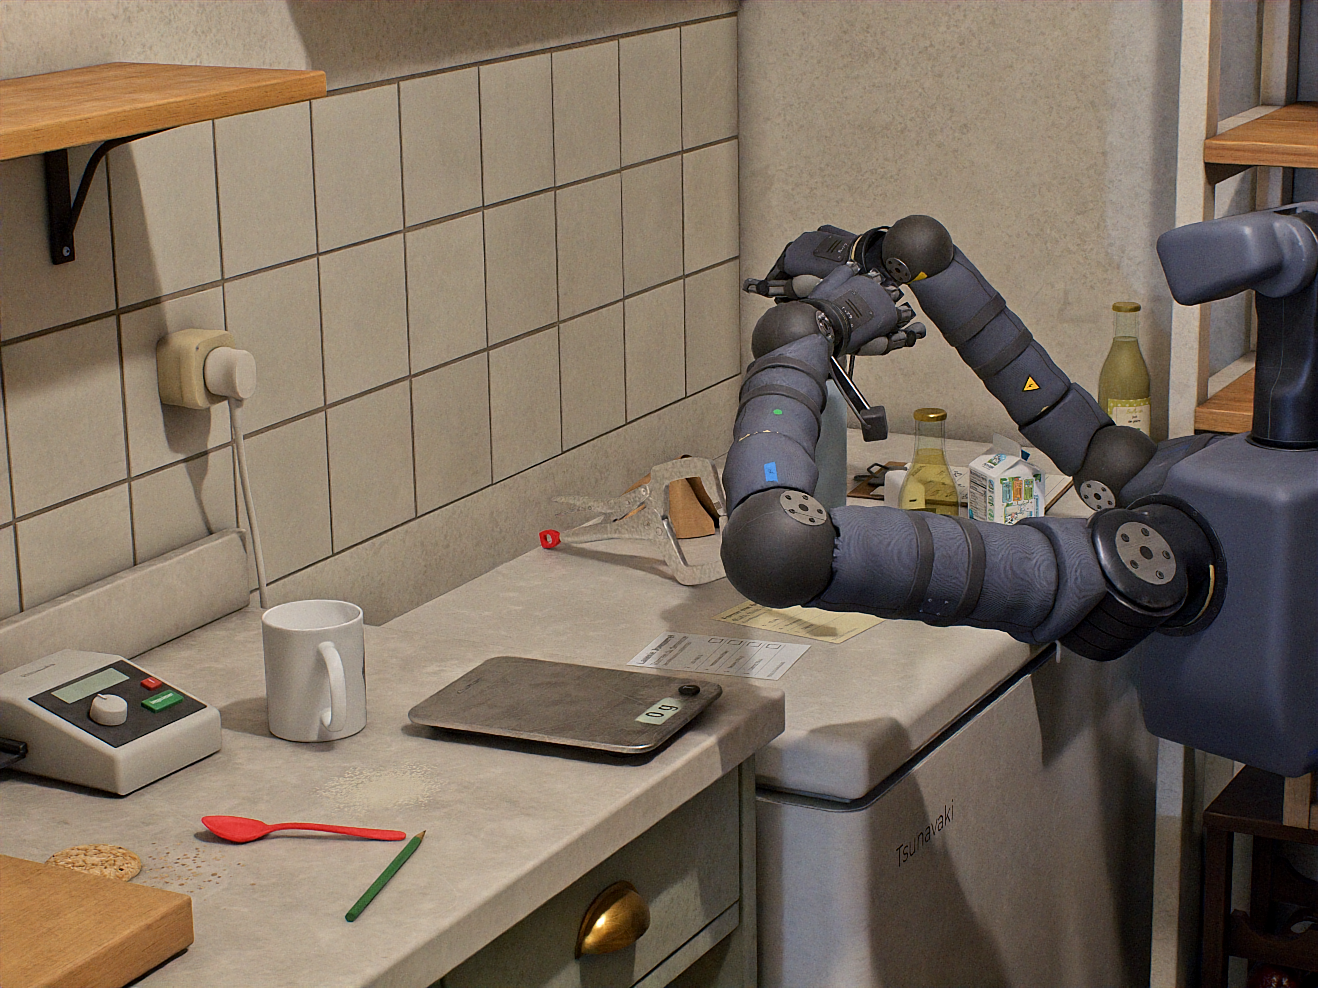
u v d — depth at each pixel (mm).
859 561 2159
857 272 2602
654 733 2170
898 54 3304
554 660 2407
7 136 1921
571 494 3147
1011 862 2713
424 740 2215
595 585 2794
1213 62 2789
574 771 2142
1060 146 3235
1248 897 3296
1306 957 3032
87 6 2313
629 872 2172
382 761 2170
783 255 2956
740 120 3425
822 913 2389
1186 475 2356
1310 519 2307
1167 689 2420
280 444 2630
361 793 2101
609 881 2143
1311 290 2372
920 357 3386
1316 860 3299
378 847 1999
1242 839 3282
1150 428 3267
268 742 2217
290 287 2616
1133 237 3219
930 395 3392
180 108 2089
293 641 2191
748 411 2286
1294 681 2336
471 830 2027
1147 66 3162
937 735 2491
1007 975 2740
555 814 2055
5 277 2260
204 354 2440
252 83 2171
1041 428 2817
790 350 2349
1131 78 3174
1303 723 2357
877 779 2369
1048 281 3283
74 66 2307
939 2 3263
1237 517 2320
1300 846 3305
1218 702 2378
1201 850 3329
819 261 2896
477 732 2210
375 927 1861
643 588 2781
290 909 1893
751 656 2564
